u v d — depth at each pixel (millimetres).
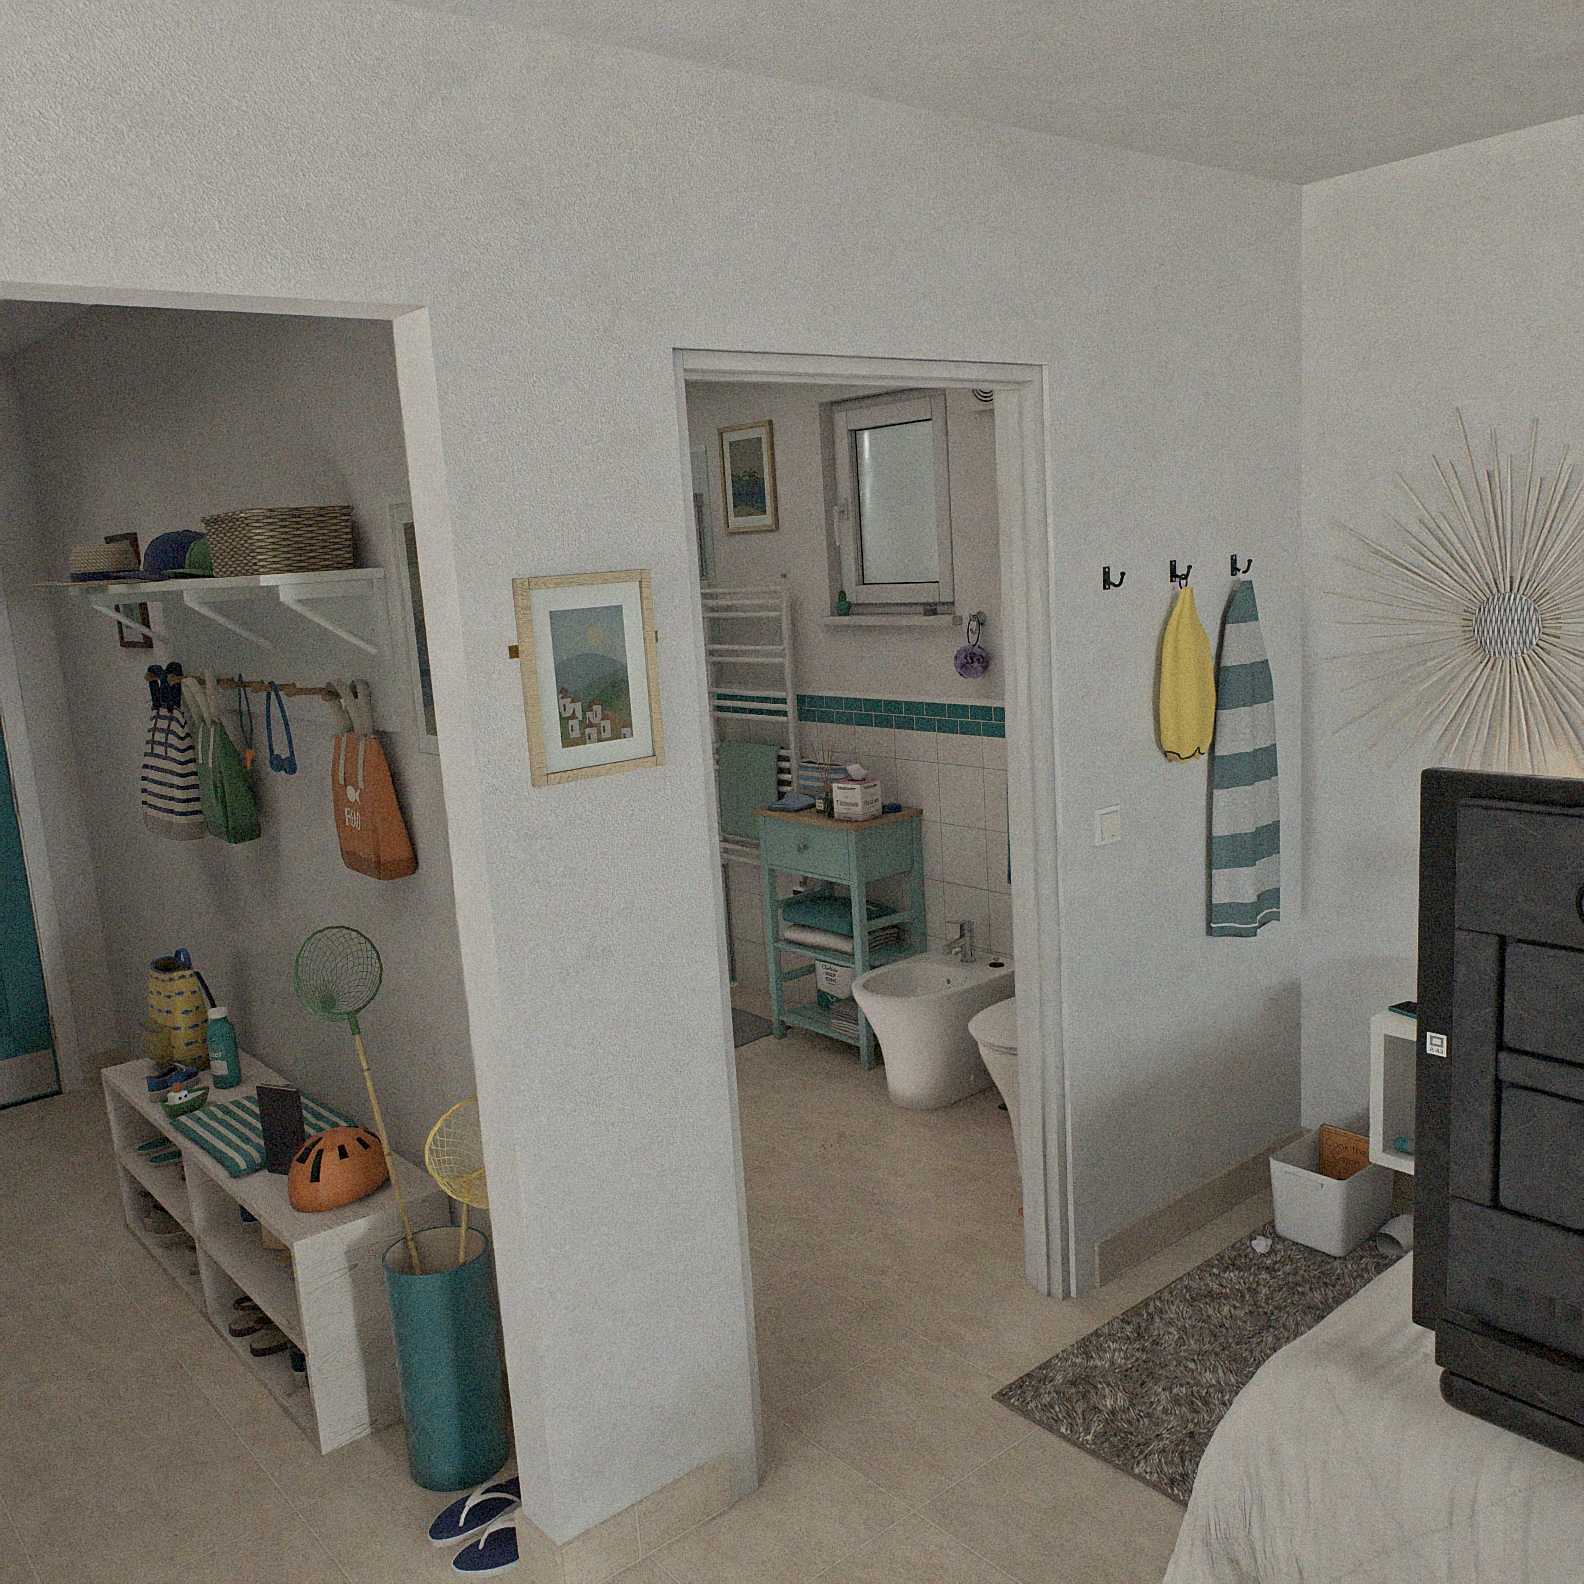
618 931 2330
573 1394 2363
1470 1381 1425
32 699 4787
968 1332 3126
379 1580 2475
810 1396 2928
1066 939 3087
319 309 1988
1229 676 3310
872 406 4685
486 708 2136
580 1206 2335
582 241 2163
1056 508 2927
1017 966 3165
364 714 2797
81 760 4827
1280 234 3345
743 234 2354
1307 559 3529
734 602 5179
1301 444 3490
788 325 2433
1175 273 3104
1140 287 3031
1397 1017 3216
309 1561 2534
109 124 1732
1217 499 3287
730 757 5324
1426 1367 1737
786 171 2398
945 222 2646
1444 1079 1443
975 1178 3868
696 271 2302
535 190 2105
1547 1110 1340
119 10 1727
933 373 2684
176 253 1795
